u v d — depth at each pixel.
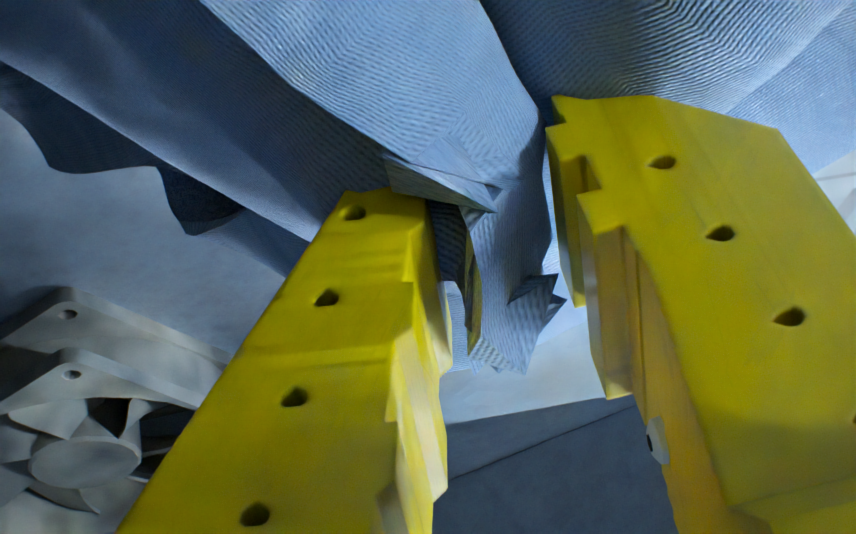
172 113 0.121
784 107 0.140
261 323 0.097
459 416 0.205
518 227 0.109
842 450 0.079
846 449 0.079
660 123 0.108
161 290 0.320
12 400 0.310
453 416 0.205
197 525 0.083
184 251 0.309
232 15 0.092
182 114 0.119
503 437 0.423
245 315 0.336
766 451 0.080
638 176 0.103
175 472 0.087
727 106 0.113
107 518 0.380
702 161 0.103
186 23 0.105
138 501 0.085
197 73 0.109
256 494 0.084
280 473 0.086
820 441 0.079
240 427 0.089
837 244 0.093
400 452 0.088
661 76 0.109
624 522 0.408
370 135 0.098
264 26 0.093
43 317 0.313
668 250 0.096
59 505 0.379
